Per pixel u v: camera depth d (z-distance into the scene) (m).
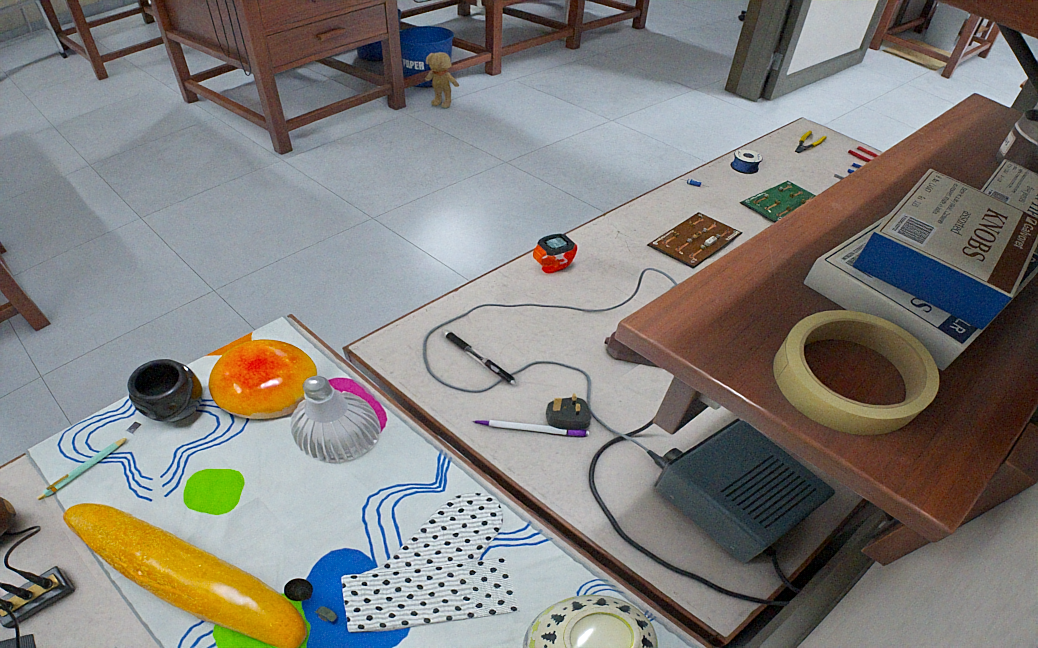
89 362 1.828
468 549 0.661
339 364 0.829
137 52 3.432
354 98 2.673
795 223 0.521
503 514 0.694
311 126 2.767
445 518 0.685
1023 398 0.400
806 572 0.828
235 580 0.581
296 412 0.718
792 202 1.203
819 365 0.417
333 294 2.049
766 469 0.719
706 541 0.744
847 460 0.366
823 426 0.383
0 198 2.411
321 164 2.554
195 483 0.701
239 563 0.639
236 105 2.640
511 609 0.616
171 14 2.512
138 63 3.314
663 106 2.969
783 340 0.431
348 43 2.432
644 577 0.712
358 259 2.164
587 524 0.759
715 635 0.665
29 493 0.677
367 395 0.797
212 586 0.569
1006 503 0.377
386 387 0.902
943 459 0.366
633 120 2.860
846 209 0.539
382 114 2.843
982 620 0.259
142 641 0.571
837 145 1.383
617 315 0.994
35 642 0.556
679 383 0.451
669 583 0.707
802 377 0.381
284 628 0.565
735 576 0.713
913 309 0.416
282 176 2.494
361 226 2.283
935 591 0.352
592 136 2.746
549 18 3.751
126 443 0.732
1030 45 4.248
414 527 0.679
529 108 2.905
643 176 2.545
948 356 0.405
